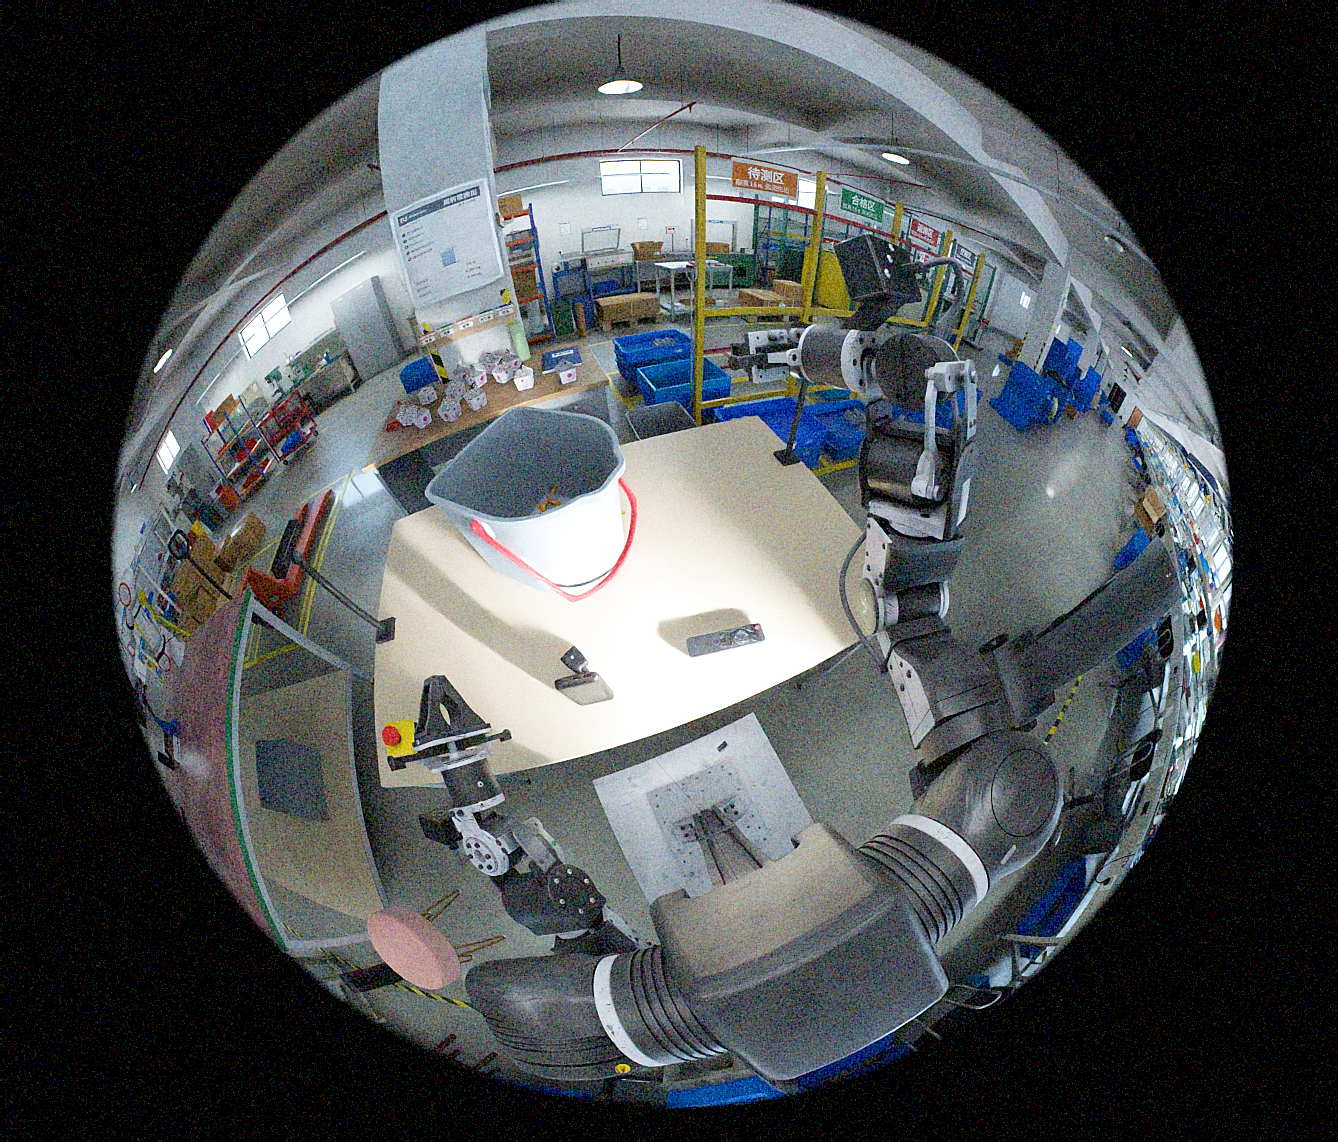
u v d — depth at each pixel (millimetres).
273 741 581
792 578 710
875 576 275
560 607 681
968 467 181
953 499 180
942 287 3829
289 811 426
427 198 664
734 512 824
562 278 4748
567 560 600
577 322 3741
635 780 711
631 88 880
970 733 148
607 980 73
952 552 221
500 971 64
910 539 238
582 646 631
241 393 2424
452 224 838
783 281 3840
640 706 563
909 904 63
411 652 609
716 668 601
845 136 1716
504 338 1426
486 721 535
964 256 1391
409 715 524
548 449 746
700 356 1722
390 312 3712
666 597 692
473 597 695
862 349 211
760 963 59
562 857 259
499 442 676
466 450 599
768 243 4780
